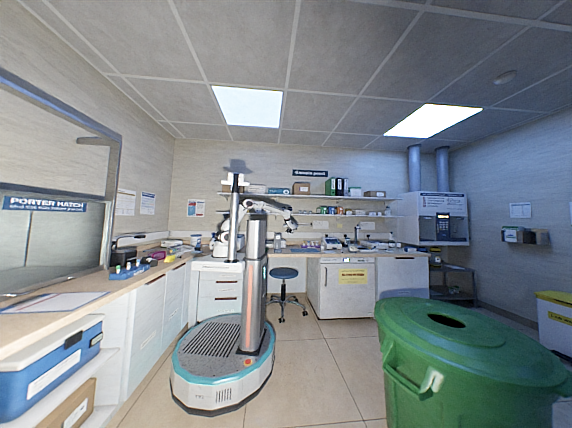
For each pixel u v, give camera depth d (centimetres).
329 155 241.9
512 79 123.2
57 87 99.4
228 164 227.8
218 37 98.1
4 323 53.0
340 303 169.9
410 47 101.8
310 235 226.3
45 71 93.9
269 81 129.0
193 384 86.6
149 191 179.5
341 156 243.5
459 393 57.0
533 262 168.0
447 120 174.3
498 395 53.0
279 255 164.5
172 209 217.2
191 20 89.9
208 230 219.5
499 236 193.3
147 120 172.6
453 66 113.8
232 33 95.9
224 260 105.6
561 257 152.2
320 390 102.7
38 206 74.6
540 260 163.8
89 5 84.3
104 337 86.7
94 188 122.8
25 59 86.2
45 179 95.7
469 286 219.8
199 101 152.7
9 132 81.8
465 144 227.8
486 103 148.6
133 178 157.7
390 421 76.4
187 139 225.1
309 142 230.2
